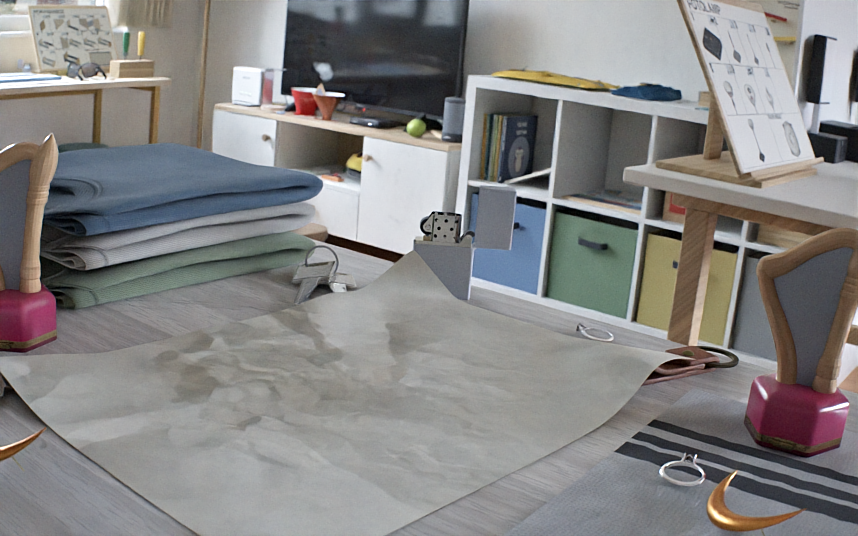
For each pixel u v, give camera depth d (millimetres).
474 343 547
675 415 467
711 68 1495
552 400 472
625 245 3234
